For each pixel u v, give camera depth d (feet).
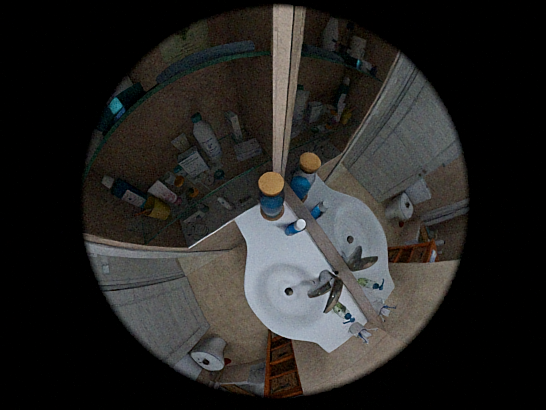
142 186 0.996
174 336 1.265
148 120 0.567
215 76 0.675
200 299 3.481
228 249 4.010
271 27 0.173
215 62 0.265
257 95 0.718
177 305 2.340
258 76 0.544
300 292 1.910
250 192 2.191
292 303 1.822
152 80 0.308
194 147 0.929
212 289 3.727
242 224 1.982
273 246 1.860
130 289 1.045
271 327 1.318
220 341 2.558
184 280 3.497
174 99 0.616
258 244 1.868
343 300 1.468
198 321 2.638
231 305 3.521
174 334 1.327
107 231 0.365
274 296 1.861
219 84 0.778
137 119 0.461
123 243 0.536
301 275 1.928
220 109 1.047
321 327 1.281
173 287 2.712
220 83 0.773
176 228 1.724
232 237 2.954
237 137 1.195
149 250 0.944
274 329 1.301
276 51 0.314
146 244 0.871
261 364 1.899
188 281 3.692
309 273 1.722
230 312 3.387
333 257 1.491
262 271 1.769
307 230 1.929
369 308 1.028
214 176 1.099
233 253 4.351
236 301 3.609
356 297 1.335
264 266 1.763
